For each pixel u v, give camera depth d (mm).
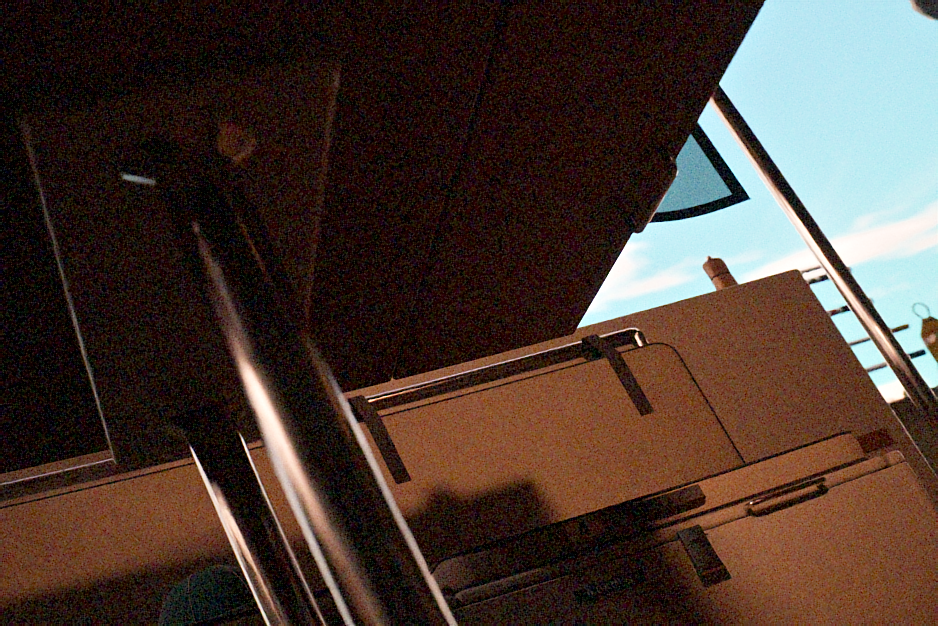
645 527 1826
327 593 1699
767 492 1885
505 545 1780
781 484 1897
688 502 1858
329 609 1683
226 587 1823
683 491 1846
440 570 1771
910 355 4957
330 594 1698
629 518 1830
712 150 2951
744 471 1902
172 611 1810
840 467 1926
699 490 1852
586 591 1738
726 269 2869
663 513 1842
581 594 1735
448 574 1756
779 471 1908
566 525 1808
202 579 1836
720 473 1894
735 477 1893
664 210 2840
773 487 1892
